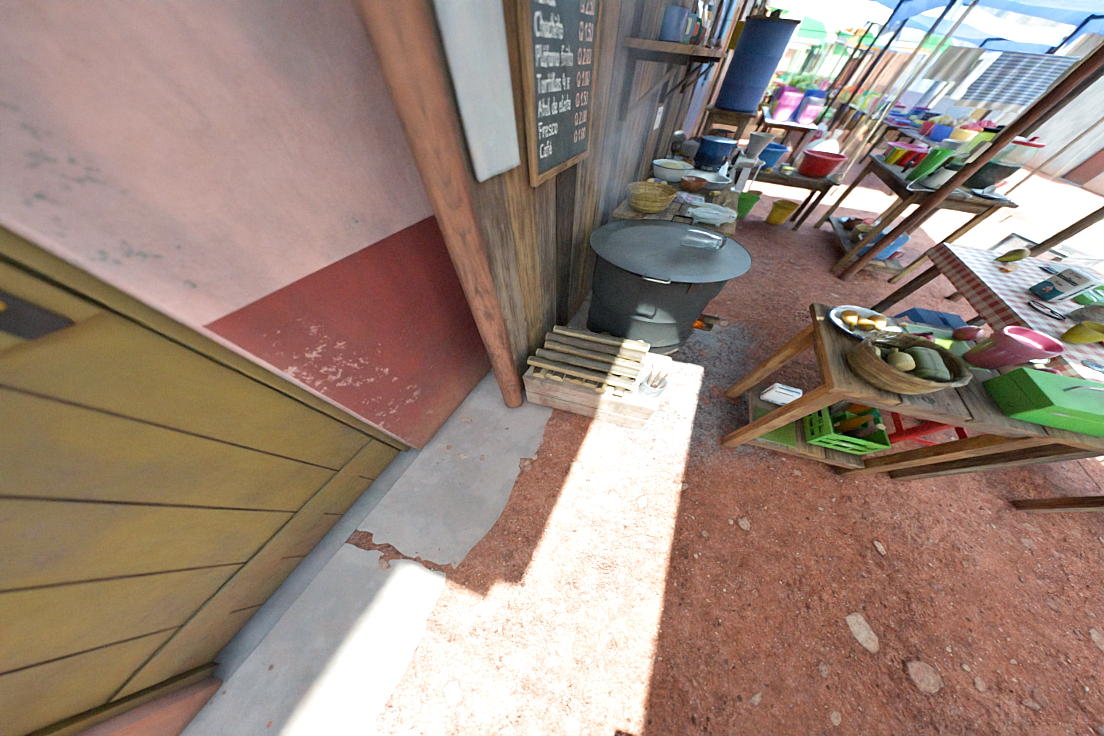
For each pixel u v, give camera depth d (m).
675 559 1.087
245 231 0.489
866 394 0.773
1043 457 0.943
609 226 1.281
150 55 0.351
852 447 1.221
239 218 0.476
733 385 1.572
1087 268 1.469
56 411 0.429
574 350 1.248
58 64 0.306
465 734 0.779
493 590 0.986
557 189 0.959
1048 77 2.269
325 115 0.525
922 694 0.899
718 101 2.624
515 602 0.969
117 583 0.568
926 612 1.041
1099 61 1.400
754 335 2.011
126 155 0.362
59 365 0.416
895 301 1.810
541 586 1.003
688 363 1.777
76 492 0.476
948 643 0.989
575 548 1.086
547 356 1.228
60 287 0.394
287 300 0.585
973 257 1.446
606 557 1.076
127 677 0.646
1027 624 1.041
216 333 0.507
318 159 0.542
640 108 1.465
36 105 0.304
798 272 2.673
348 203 0.619
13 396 0.393
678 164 1.859
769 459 1.392
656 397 1.221
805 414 0.988
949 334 0.987
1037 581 1.134
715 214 1.446
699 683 0.877
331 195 0.584
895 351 0.792
